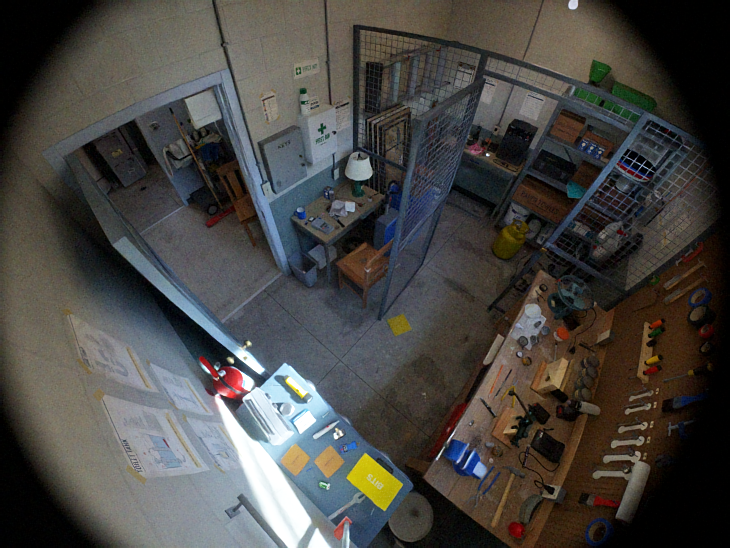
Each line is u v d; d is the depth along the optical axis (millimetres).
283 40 1452
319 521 903
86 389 429
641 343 1180
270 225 2352
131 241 695
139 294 1377
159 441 521
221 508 505
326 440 1201
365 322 2694
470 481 1191
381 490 1037
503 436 1296
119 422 448
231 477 675
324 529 865
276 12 1306
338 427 1237
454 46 1425
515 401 1419
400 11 1958
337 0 1515
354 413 2189
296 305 2807
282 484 960
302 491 1069
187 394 914
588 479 943
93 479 288
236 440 967
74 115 906
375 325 2674
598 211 2520
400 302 2829
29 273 486
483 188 3658
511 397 1433
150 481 393
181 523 367
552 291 1862
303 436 1210
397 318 2714
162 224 3560
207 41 1155
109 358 599
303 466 1130
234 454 831
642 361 1038
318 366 2430
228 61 1285
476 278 3009
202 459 611
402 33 1568
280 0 1272
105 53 863
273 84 1598
